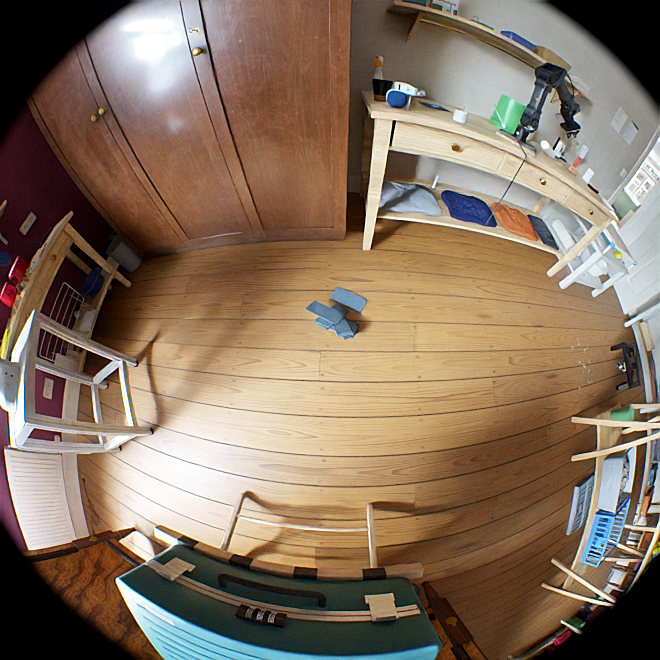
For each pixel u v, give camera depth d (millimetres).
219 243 1170
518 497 646
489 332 988
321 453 791
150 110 313
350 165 1191
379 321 1012
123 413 794
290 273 1110
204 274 1122
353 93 713
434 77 544
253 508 683
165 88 259
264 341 970
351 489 732
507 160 528
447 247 1198
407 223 1268
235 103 417
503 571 446
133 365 877
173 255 1199
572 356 922
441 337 978
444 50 365
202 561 222
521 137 459
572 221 1143
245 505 686
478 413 837
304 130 562
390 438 813
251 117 485
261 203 882
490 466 735
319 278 1096
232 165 662
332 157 671
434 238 1224
